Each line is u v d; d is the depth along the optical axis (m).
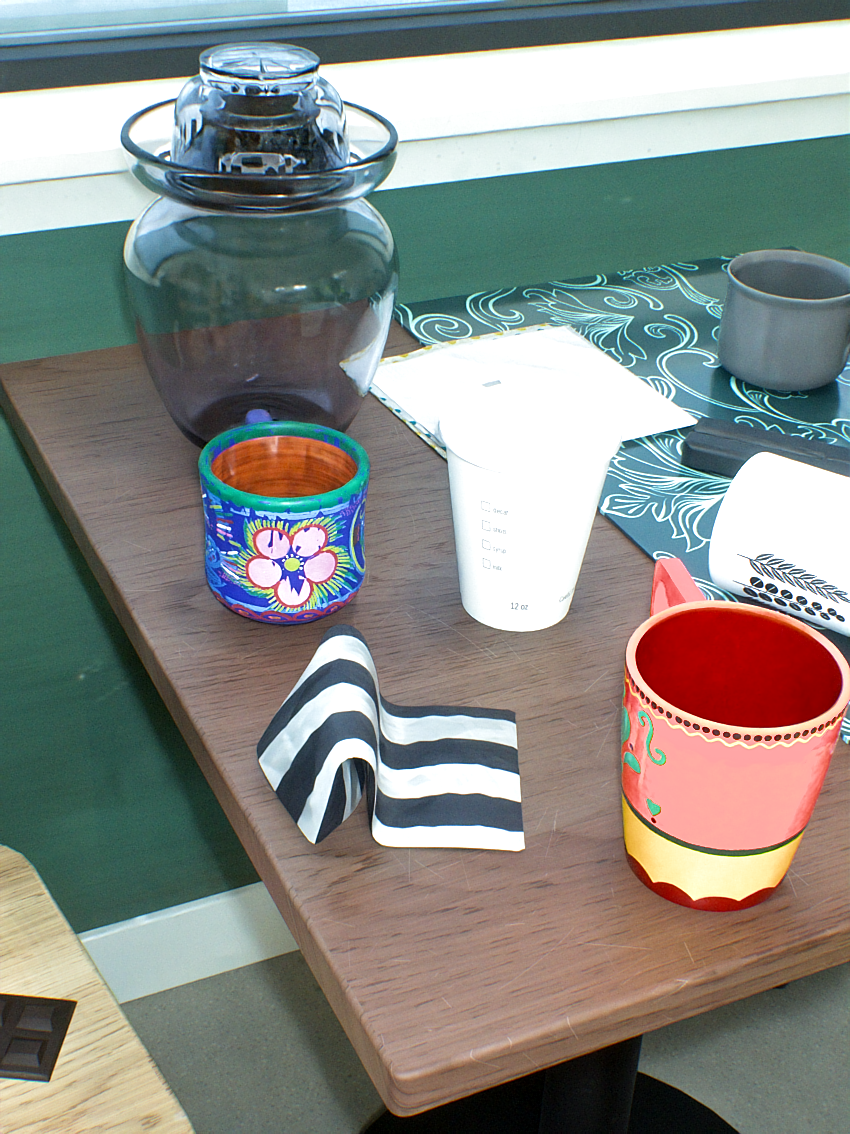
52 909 1.104
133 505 0.994
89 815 1.508
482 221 1.368
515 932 0.706
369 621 0.900
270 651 0.872
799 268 1.184
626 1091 1.272
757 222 1.493
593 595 0.931
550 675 0.865
